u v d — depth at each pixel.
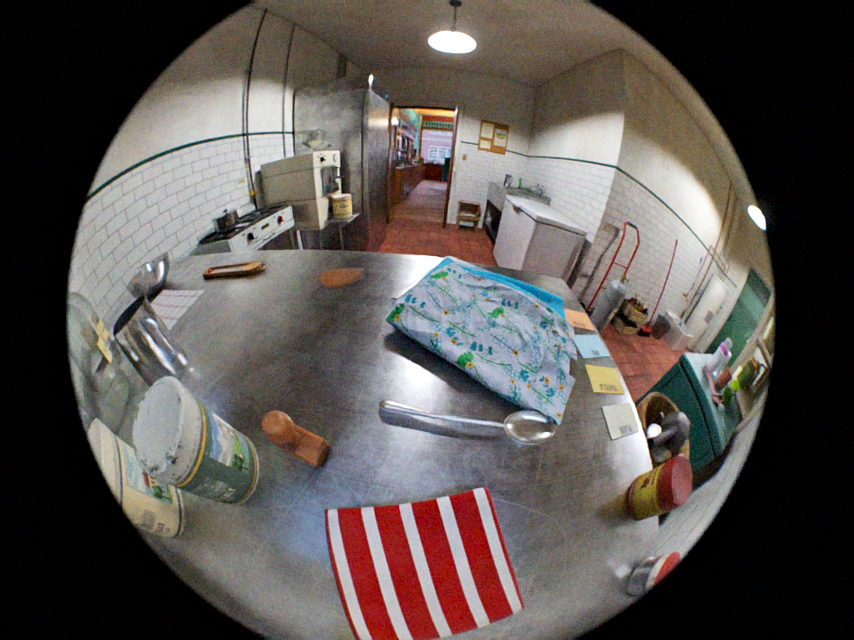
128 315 0.106
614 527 0.086
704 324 1.178
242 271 0.403
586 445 0.179
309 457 0.150
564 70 0.947
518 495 0.148
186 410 0.077
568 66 0.822
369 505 0.140
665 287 1.474
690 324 1.480
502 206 2.363
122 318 0.092
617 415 0.201
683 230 0.961
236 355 0.242
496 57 1.215
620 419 0.195
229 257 0.492
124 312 0.096
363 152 1.513
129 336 0.087
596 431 0.191
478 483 0.161
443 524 0.124
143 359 0.112
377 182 1.973
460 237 3.159
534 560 0.089
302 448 0.155
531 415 0.211
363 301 0.357
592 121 1.002
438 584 0.079
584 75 0.726
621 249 1.389
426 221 3.686
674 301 1.546
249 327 0.287
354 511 0.127
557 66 0.931
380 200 2.218
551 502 0.136
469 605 0.056
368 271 0.434
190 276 0.409
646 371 1.301
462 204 3.436
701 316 1.234
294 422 0.191
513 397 0.219
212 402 0.179
